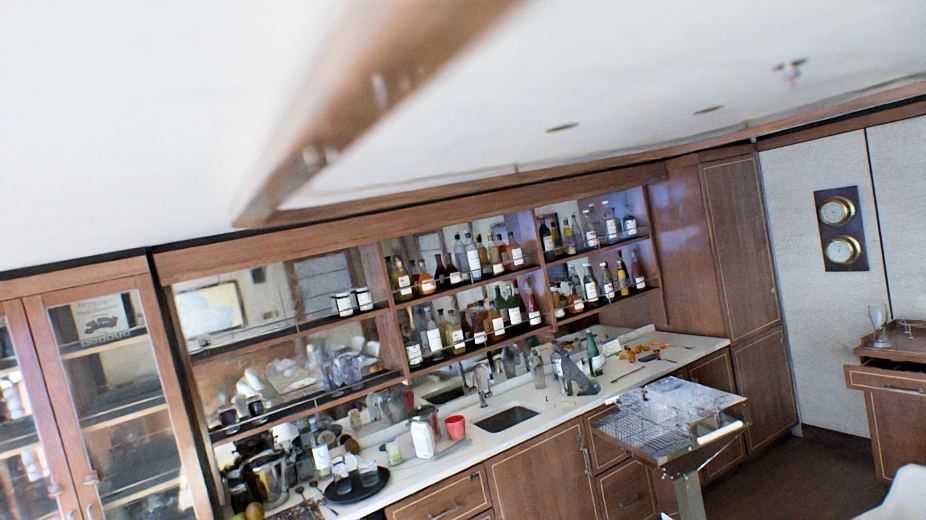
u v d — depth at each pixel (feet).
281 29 1.241
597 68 2.274
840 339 10.877
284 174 1.923
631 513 9.432
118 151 1.996
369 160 3.488
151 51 1.213
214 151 2.320
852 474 10.374
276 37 1.279
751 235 11.354
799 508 9.707
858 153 9.865
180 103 1.607
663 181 11.437
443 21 0.807
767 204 11.578
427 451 8.106
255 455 7.921
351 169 3.723
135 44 1.163
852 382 8.938
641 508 9.554
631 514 9.432
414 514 7.433
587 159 7.625
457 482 7.774
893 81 5.594
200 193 3.385
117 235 4.760
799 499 9.959
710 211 10.722
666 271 11.911
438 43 0.894
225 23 1.153
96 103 1.463
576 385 9.964
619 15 1.645
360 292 8.896
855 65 3.816
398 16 0.762
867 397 9.273
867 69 4.177
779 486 10.479
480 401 9.836
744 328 11.146
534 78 2.217
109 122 1.644
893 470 9.168
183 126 1.850
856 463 10.701
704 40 2.179
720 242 10.846
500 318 10.108
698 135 7.489
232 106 1.742
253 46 1.304
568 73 2.276
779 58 2.926
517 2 0.793
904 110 9.083
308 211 4.649
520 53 1.825
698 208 10.829
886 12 2.362
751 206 11.384
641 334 12.301
